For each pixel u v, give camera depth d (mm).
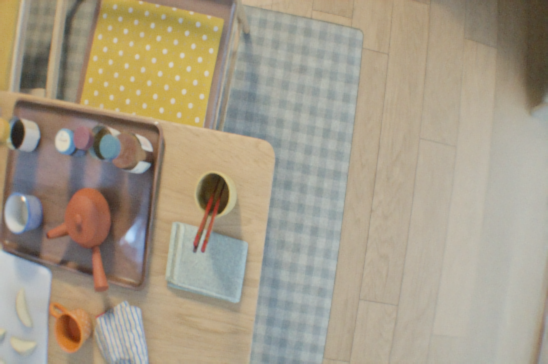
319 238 1647
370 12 1674
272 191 1651
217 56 1216
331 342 1640
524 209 1653
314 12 1674
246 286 936
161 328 933
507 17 1675
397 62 1669
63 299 934
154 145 937
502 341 1638
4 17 1151
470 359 1637
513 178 1656
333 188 1652
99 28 1212
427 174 1657
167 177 942
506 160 1658
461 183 1656
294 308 1640
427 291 1645
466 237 1650
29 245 931
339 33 1668
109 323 901
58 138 848
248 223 939
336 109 1660
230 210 916
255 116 1659
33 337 918
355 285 1646
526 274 1646
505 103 1665
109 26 1212
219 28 1212
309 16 1673
